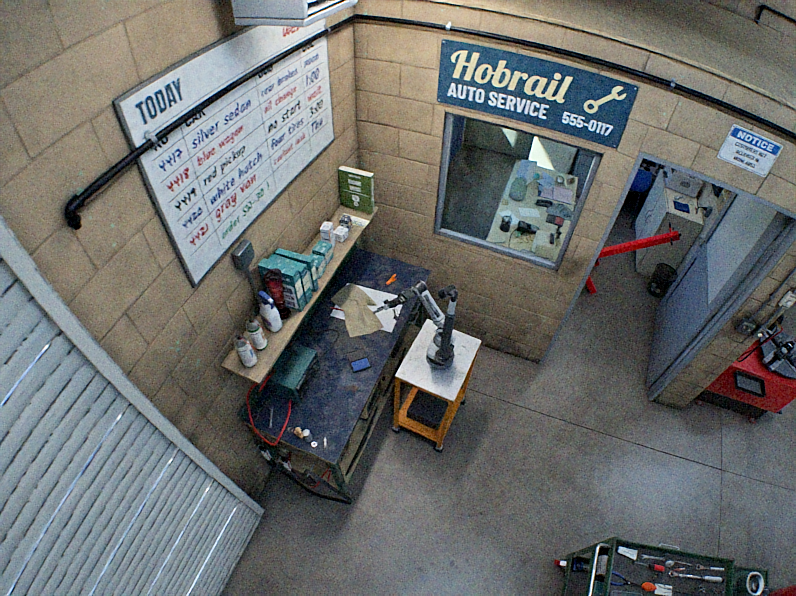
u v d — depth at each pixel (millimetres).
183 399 1730
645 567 1870
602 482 2946
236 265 1829
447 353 2323
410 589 2485
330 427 2299
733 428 3193
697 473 2956
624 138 1952
